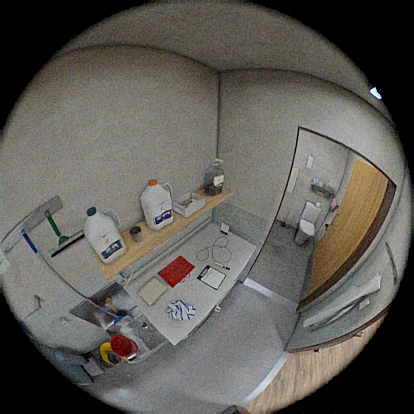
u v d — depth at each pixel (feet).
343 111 1.007
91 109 1.105
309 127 1.883
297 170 7.058
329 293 2.678
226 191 3.929
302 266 6.193
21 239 0.622
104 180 1.817
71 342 1.229
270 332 3.556
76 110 0.919
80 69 0.484
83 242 1.788
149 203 2.148
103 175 1.770
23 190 0.610
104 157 1.662
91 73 0.693
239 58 1.477
